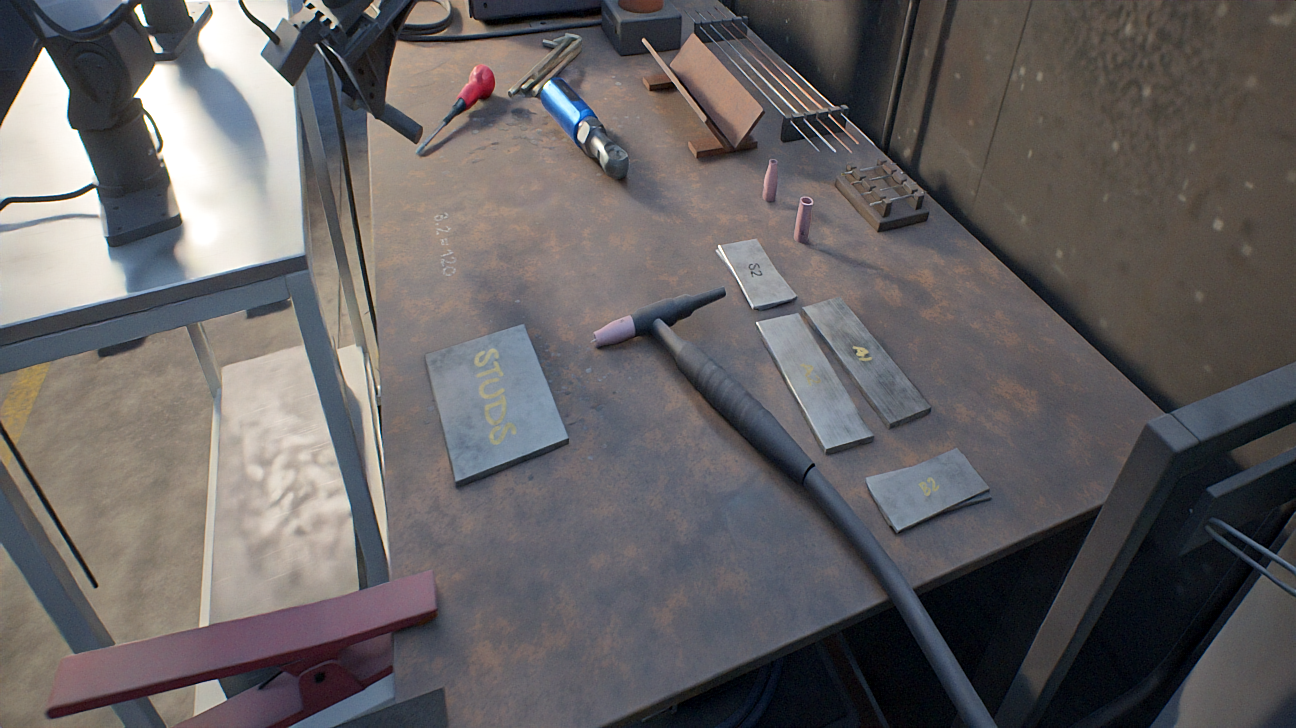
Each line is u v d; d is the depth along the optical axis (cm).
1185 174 66.7
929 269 78.3
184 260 67.8
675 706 88.4
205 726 45.6
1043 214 82.7
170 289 65.2
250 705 46.2
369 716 41.0
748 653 46.3
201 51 103.0
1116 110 72.2
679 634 47.0
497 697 43.6
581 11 130.7
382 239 77.3
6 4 226.5
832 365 66.4
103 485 162.4
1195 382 68.5
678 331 68.8
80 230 70.4
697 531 52.8
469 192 85.1
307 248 72.0
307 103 135.2
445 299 70.6
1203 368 67.7
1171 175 68.0
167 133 85.2
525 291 72.1
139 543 152.4
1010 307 74.1
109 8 66.9
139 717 86.4
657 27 117.2
